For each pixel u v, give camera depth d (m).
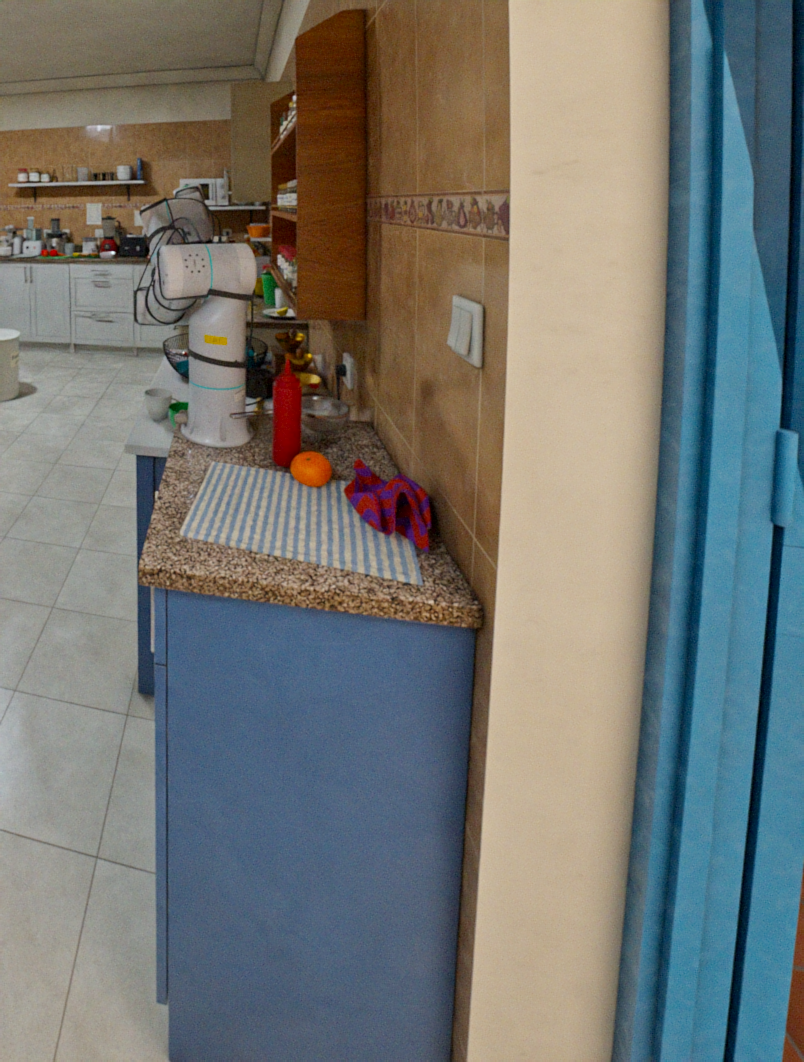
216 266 1.098
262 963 0.725
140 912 0.950
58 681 1.468
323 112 1.249
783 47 0.491
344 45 1.231
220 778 0.729
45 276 4.956
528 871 0.599
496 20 0.605
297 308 1.280
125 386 4.005
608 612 0.571
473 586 0.659
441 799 0.659
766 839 0.514
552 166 0.571
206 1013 0.748
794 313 0.500
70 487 2.552
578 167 0.564
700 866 0.520
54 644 1.601
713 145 0.508
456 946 0.660
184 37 4.087
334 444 1.086
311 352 2.124
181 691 0.738
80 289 4.880
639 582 0.562
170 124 5.209
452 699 0.652
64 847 1.059
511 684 0.597
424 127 0.851
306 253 1.270
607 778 0.575
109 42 4.196
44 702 1.401
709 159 0.510
